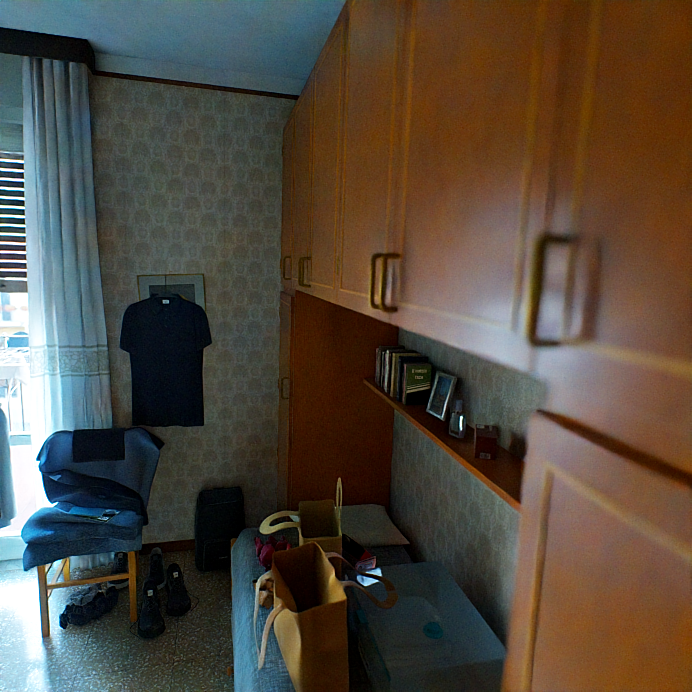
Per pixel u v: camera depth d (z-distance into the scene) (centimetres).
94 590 249.1
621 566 45.3
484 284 68.6
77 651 227.2
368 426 274.0
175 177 274.2
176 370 287.1
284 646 163.8
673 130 40.0
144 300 276.2
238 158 280.7
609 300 46.6
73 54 239.2
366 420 273.1
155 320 278.8
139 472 274.1
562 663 53.2
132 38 237.4
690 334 38.6
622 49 45.0
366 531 241.7
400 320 100.3
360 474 277.6
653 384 41.9
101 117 260.7
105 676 214.2
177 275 281.0
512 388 166.8
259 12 208.2
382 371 248.4
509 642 62.9
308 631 149.4
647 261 42.5
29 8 212.2
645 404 42.7
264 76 277.1
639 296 43.3
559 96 53.6
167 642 234.6
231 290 291.5
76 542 230.8
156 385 284.9
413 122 93.3
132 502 256.2
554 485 54.4
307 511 218.3
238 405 303.5
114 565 279.3
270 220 290.5
